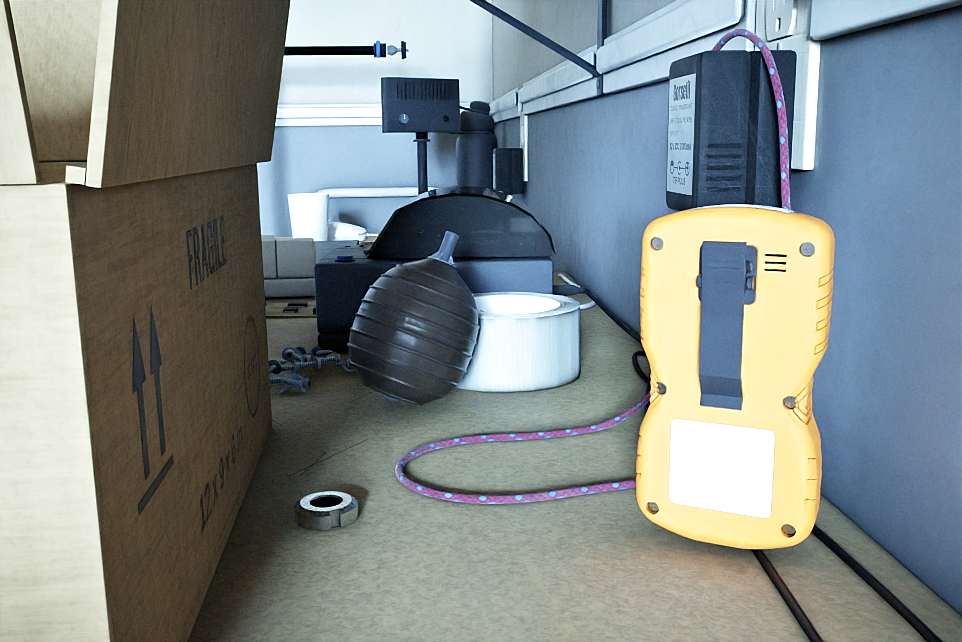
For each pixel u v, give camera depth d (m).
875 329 0.365
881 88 0.355
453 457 0.463
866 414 0.374
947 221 0.313
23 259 0.196
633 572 0.337
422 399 0.534
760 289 0.322
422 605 0.315
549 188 1.257
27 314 0.199
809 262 0.313
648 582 0.329
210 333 0.346
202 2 0.267
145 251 0.257
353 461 0.459
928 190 0.325
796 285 0.317
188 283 0.311
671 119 0.461
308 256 0.940
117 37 0.192
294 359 0.647
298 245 0.935
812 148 0.416
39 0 0.485
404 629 0.300
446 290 0.526
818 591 0.321
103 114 0.193
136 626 0.237
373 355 0.518
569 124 1.080
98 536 0.210
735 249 0.315
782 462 0.330
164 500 0.269
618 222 0.829
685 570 0.338
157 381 0.265
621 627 0.299
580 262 1.030
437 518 0.388
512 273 0.681
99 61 0.191
